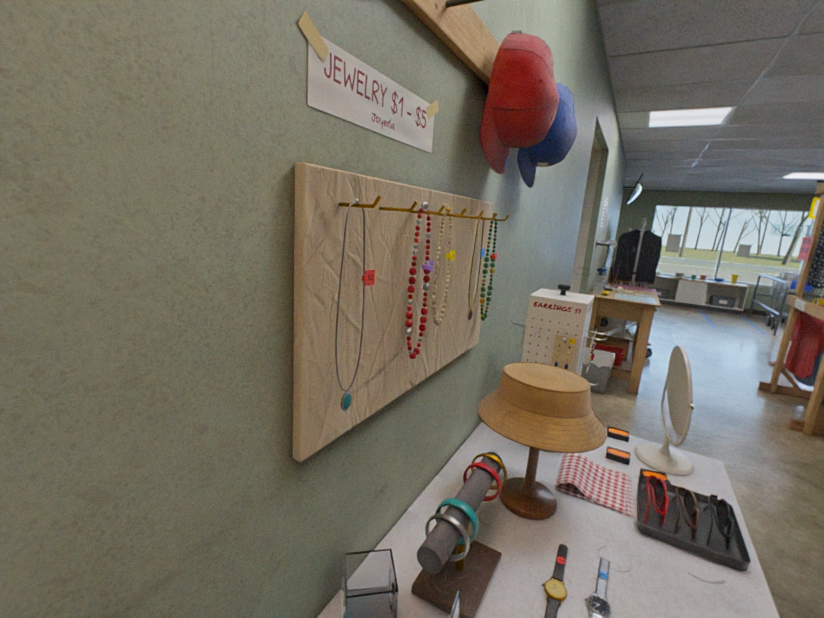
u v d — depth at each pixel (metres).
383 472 0.735
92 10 0.264
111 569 0.334
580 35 1.615
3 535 0.268
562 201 1.867
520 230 1.297
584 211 3.822
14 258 0.251
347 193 0.493
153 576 0.368
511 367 0.878
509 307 1.335
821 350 3.741
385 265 0.595
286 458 0.500
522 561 0.743
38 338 0.268
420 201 0.656
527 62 0.739
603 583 0.703
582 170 2.250
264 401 0.452
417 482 0.885
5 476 0.264
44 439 0.279
